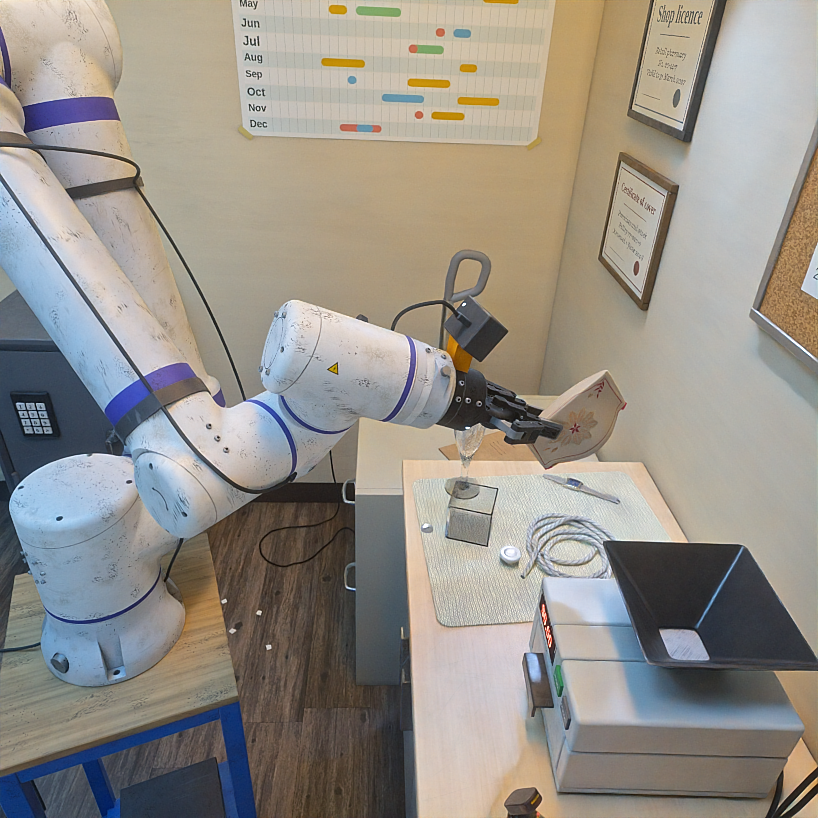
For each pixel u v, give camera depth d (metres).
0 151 0.666
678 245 1.271
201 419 0.659
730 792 0.805
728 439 1.082
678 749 0.756
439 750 0.849
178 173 1.903
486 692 0.923
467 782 0.816
